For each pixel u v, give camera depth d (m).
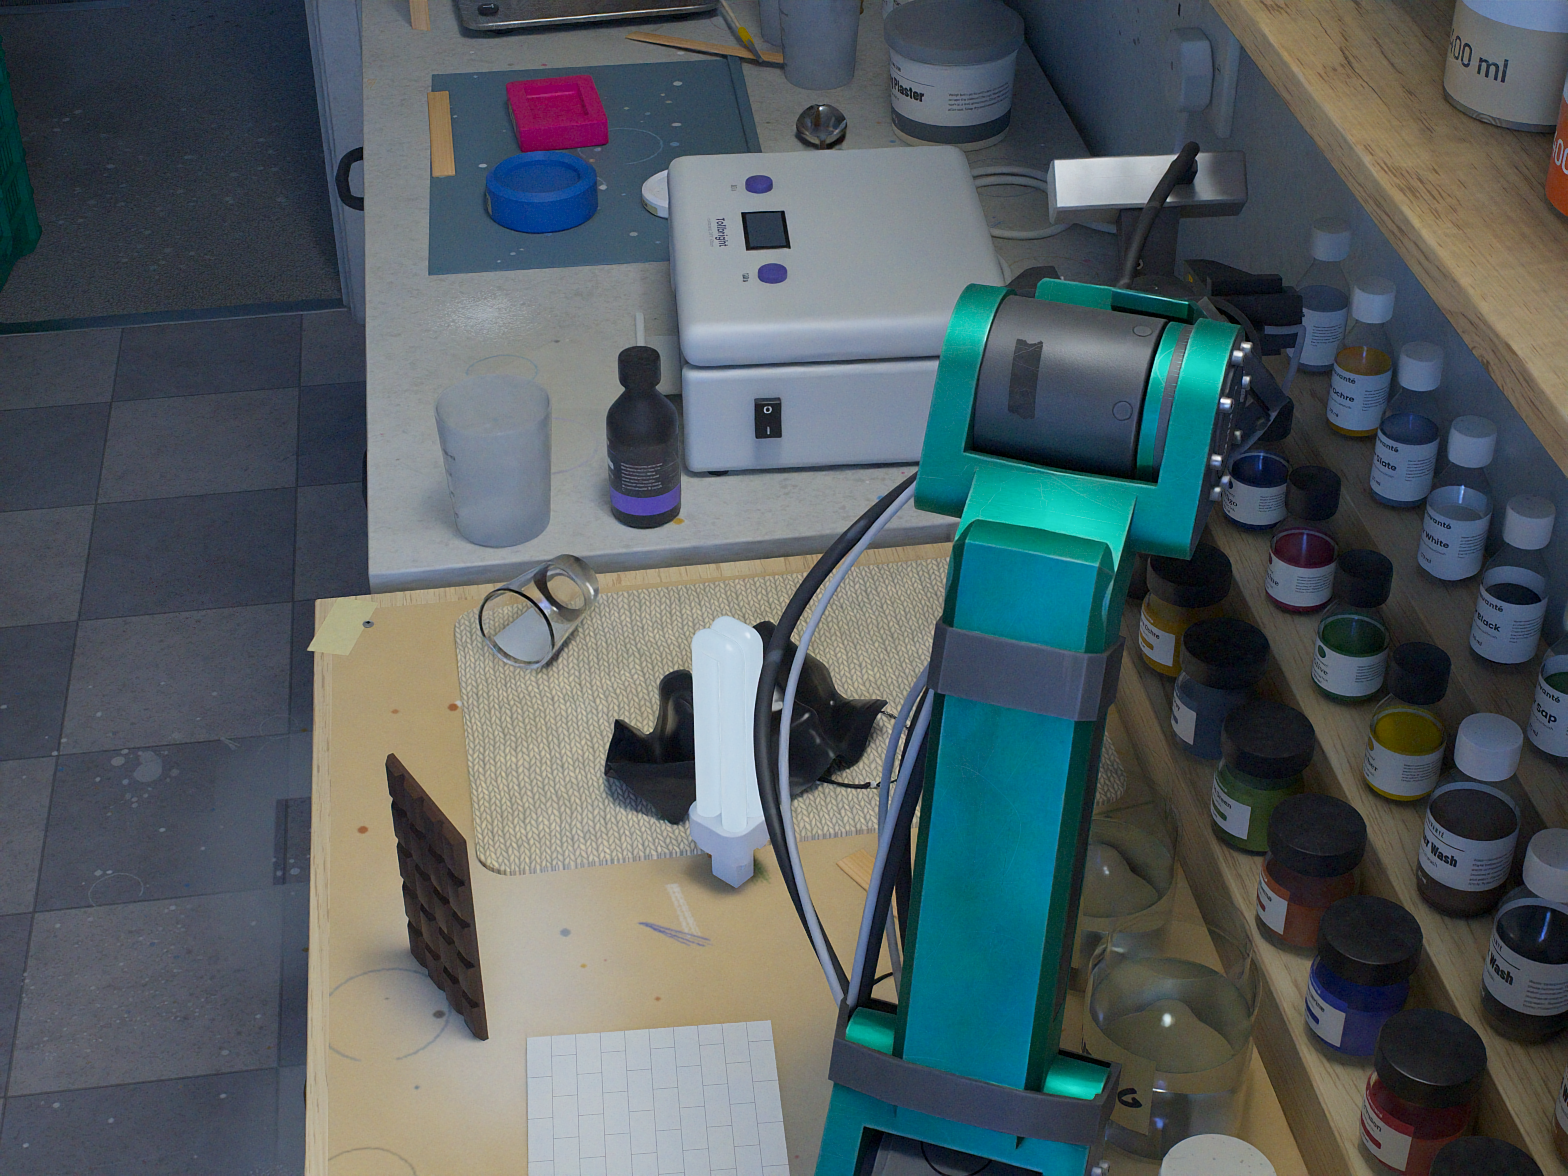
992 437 0.781
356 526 2.991
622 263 1.687
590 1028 1.094
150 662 2.770
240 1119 2.209
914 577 1.371
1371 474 1.191
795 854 0.903
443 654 1.323
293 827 2.535
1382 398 1.227
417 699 1.291
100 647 2.794
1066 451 0.774
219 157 3.844
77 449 3.142
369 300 1.649
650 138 1.848
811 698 1.262
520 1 2.029
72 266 3.551
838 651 1.315
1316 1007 1.005
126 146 3.881
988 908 0.785
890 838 0.840
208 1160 2.170
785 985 1.115
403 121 1.882
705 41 2.002
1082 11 1.888
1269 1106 1.052
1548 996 0.941
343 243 3.338
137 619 2.838
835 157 1.583
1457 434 1.094
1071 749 0.759
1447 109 0.895
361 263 3.346
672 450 1.398
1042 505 0.760
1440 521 1.115
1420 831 1.063
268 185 3.761
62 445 3.151
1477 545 1.120
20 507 3.033
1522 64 0.864
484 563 1.395
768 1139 1.034
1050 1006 0.795
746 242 1.487
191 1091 2.237
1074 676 0.747
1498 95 0.875
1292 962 1.061
